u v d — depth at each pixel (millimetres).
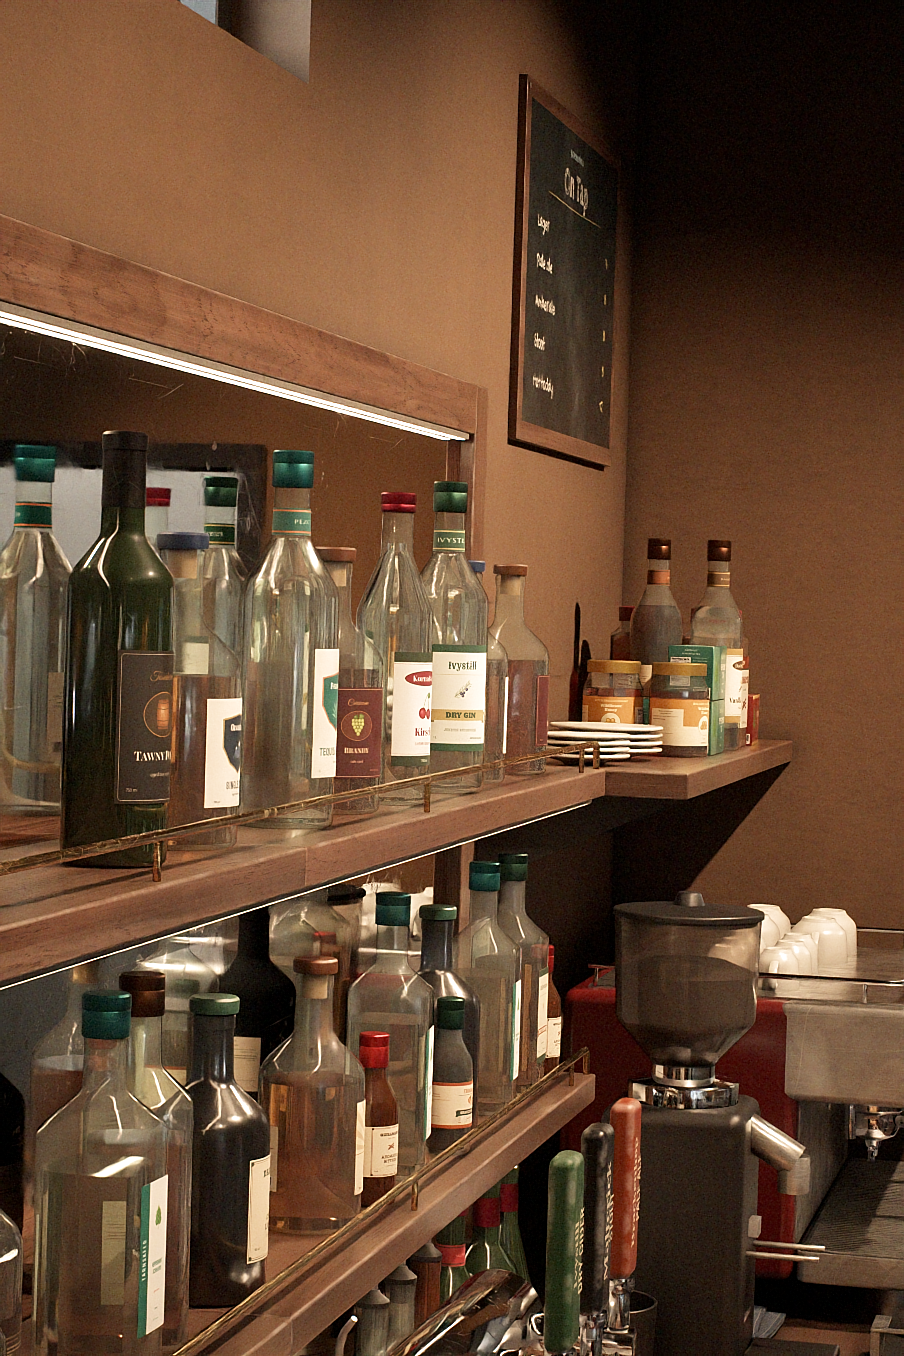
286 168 2744
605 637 4439
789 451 4498
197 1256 2211
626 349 4525
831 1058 3757
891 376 4460
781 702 4507
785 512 4501
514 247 3714
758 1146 3549
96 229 2262
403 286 3182
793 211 4492
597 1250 2263
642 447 4553
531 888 3967
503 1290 2424
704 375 4528
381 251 3088
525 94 3707
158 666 1972
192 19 2465
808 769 4498
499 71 3600
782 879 4510
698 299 4529
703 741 3868
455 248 3410
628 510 4560
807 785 4499
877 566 4469
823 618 4490
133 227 2343
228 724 2122
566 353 4006
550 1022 3322
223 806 2121
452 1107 2851
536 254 3792
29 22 2114
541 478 3934
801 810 4502
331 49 2877
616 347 4442
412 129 3196
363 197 3011
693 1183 3504
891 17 4452
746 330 4512
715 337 4523
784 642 4504
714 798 4534
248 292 2644
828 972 4079
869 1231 3907
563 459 4075
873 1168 4354
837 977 3782
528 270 3747
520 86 3709
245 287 2634
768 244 4502
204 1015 2238
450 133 3366
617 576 4520
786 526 4501
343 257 2945
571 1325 2147
